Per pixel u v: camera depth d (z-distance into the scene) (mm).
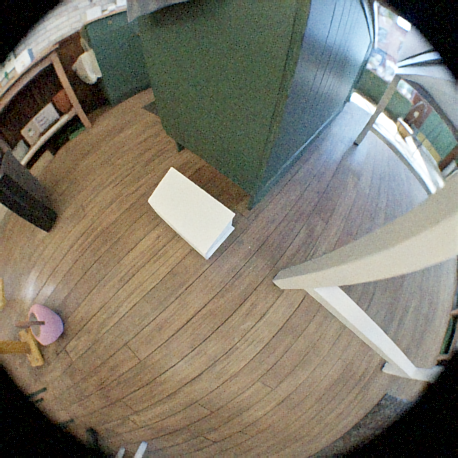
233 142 418
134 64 847
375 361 311
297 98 246
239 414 281
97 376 295
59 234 550
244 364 388
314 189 680
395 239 101
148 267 524
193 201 489
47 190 668
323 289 297
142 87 1124
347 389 274
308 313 461
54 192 659
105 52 574
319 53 181
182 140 617
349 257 176
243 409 293
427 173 948
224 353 407
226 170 548
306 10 71
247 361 393
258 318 461
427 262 64
